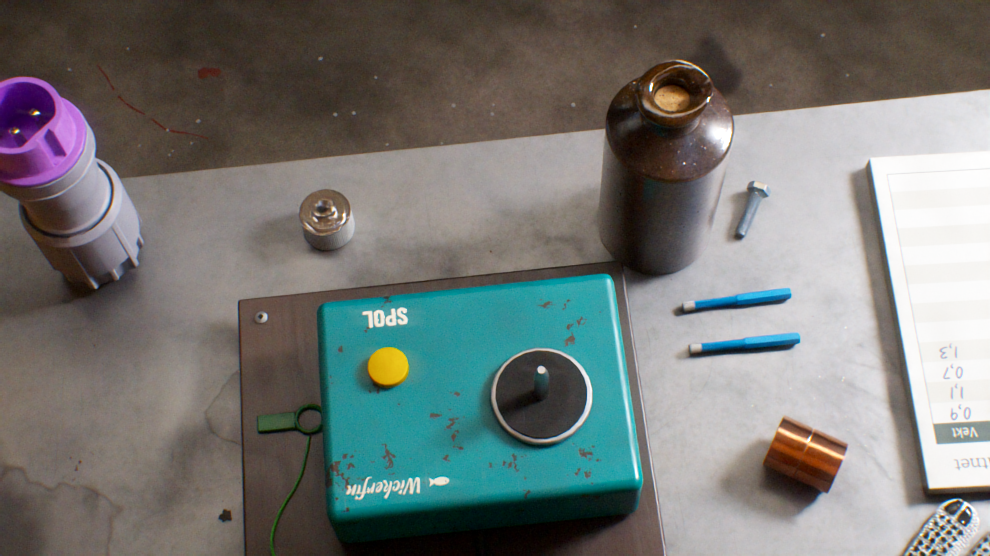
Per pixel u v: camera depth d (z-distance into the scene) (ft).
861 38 6.534
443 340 2.605
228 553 2.687
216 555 2.686
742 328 2.845
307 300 2.834
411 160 3.027
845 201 2.955
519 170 3.009
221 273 2.930
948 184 2.920
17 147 2.557
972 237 2.869
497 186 2.995
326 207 2.910
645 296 2.880
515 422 2.515
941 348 2.772
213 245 2.957
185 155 6.385
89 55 6.623
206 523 2.712
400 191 2.997
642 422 2.707
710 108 2.581
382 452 2.520
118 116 6.481
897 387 2.783
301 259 2.938
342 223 2.892
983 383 2.740
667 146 2.541
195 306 2.901
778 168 2.992
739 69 6.485
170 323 2.887
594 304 2.626
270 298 2.838
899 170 2.937
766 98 6.417
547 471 2.496
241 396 2.755
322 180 3.013
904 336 2.785
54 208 2.613
